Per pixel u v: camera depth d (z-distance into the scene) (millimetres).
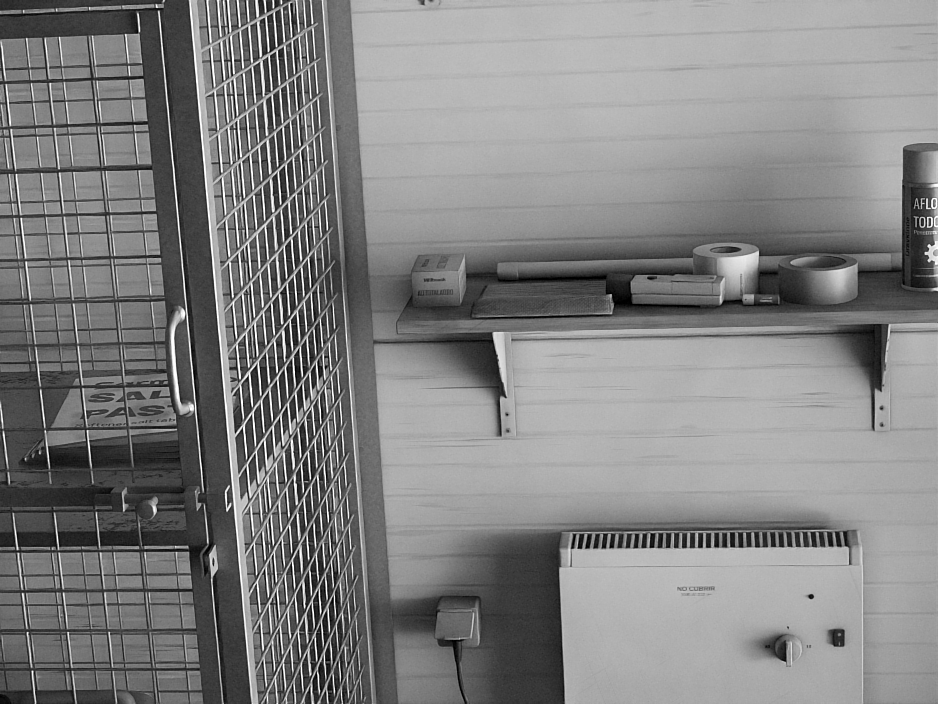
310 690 2826
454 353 3113
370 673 3216
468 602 3192
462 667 3252
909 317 2754
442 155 3032
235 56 3028
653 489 3135
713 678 3105
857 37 2917
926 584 3128
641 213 3022
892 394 3053
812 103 2950
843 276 2797
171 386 2276
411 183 3049
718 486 3122
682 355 3073
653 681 3118
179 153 2249
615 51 2962
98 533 2396
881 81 2930
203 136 2246
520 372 3110
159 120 2242
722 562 3054
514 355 3103
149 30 2216
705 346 3065
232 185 2437
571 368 3099
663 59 2957
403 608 3236
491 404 3129
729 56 2945
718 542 3115
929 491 3087
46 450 2374
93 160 3096
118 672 3324
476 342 3106
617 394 3101
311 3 2922
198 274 2284
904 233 2842
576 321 2808
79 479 2627
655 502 3141
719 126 2974
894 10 2901
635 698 3129
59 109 3080
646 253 3037
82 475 2642
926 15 2898
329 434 2989
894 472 3084
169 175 2257
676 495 3134
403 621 3242
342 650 3268
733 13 2928
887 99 2936
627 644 3106
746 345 3057
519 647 3232
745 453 3103
